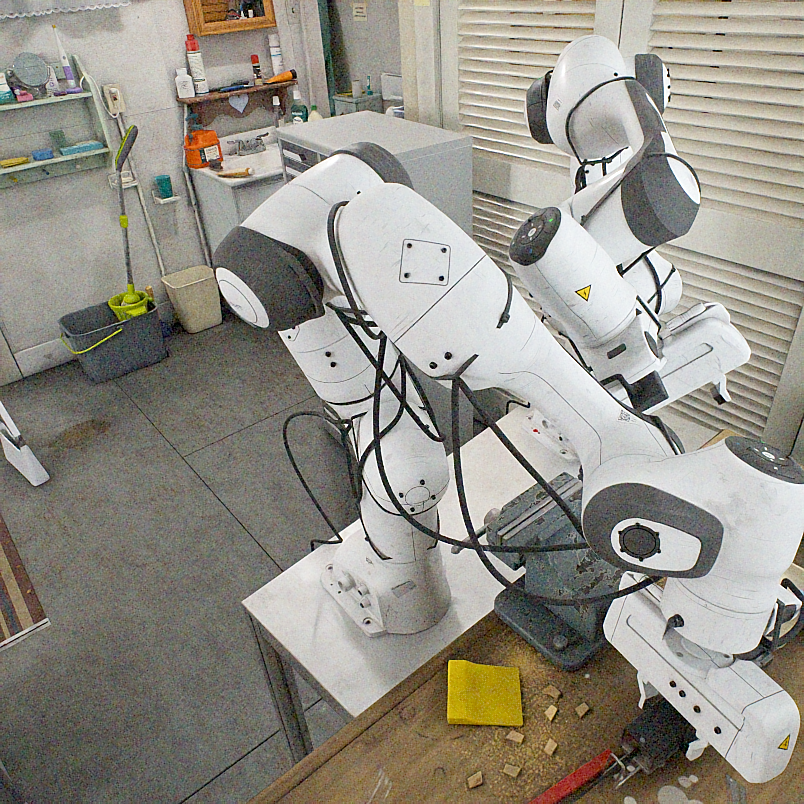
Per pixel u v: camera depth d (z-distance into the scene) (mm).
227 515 2296
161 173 3199
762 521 522
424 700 730
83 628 1937
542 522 770
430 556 967
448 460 1349
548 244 666
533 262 676
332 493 2357
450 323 520
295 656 993
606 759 658
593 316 700
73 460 2608
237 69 3225
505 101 1919
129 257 3012
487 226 2168
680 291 1157
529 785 650
